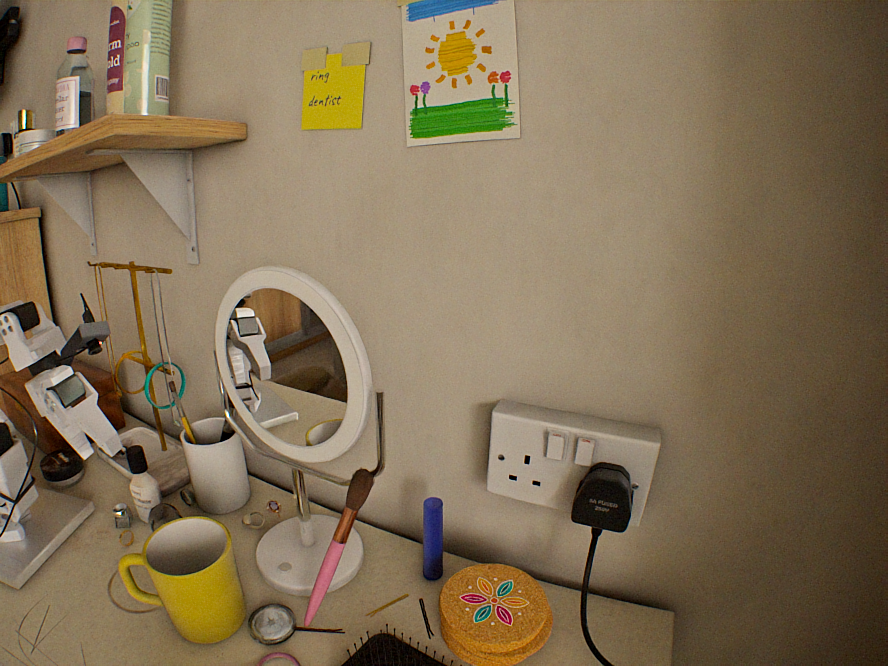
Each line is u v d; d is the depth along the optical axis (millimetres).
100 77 605
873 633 285
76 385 379
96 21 587
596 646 349
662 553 385
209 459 499
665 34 285
